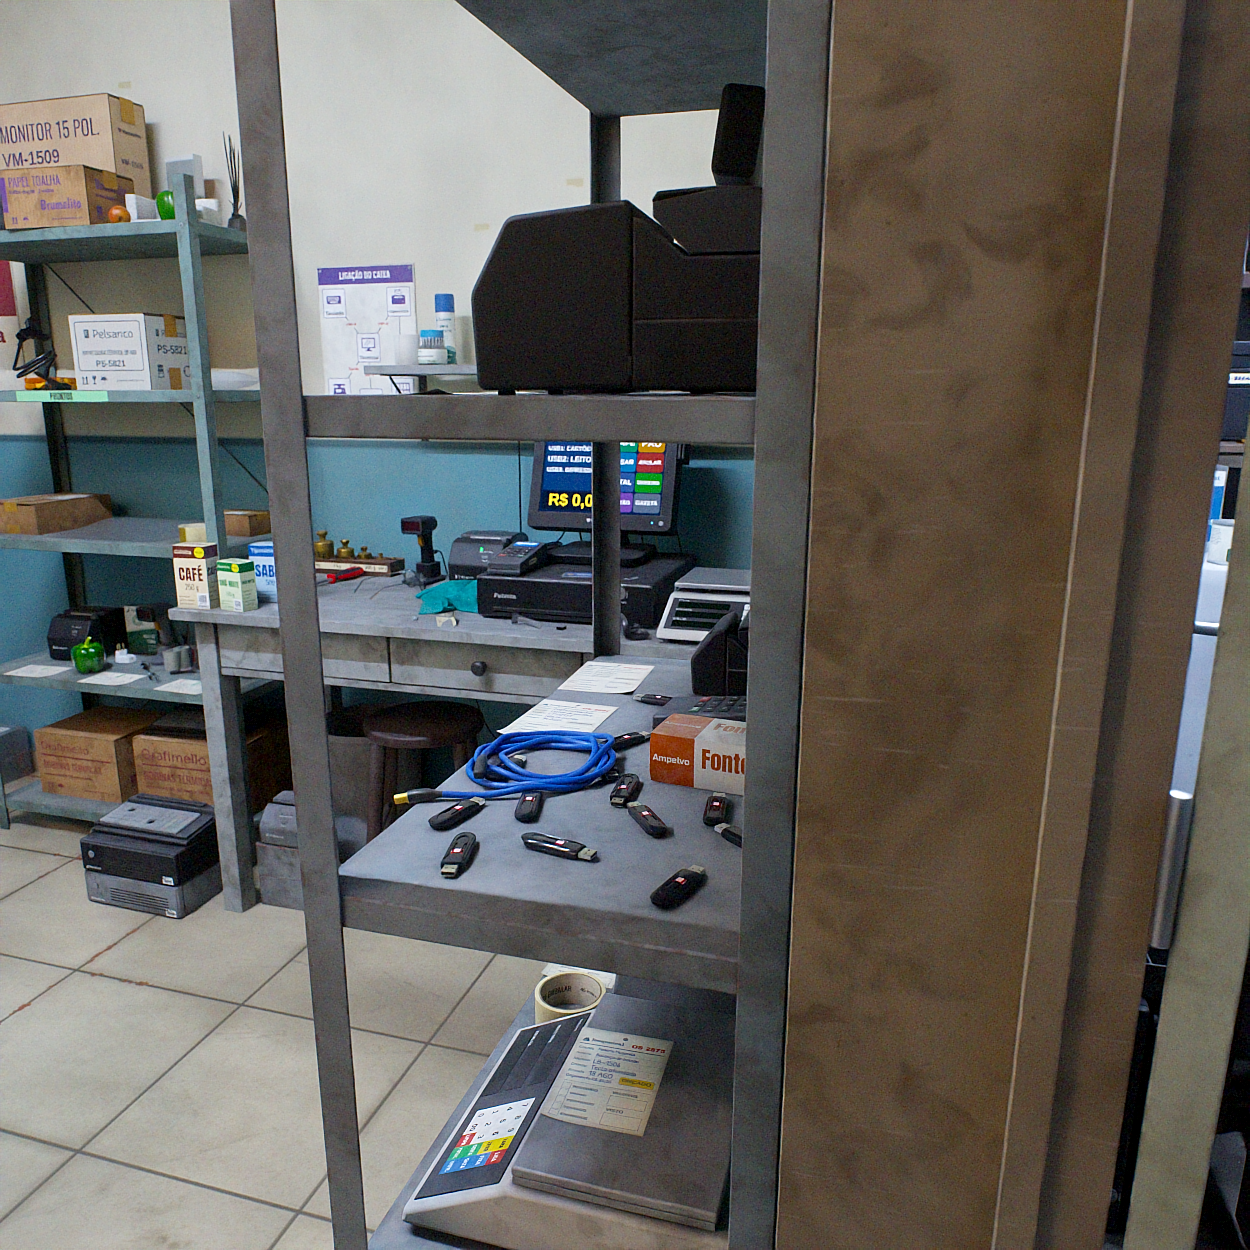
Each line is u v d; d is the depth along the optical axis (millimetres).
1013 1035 589
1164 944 545
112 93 2781
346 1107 861
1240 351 2006
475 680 2185
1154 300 481
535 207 2517
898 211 505
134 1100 1857
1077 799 536
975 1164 616
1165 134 455
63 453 3103
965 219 497
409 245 2635
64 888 2646
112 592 3188
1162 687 521
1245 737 509
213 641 2354
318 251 2713
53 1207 1611
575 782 1022
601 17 995
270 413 724
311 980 839
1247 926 526
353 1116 861
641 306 700
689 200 677
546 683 2136
